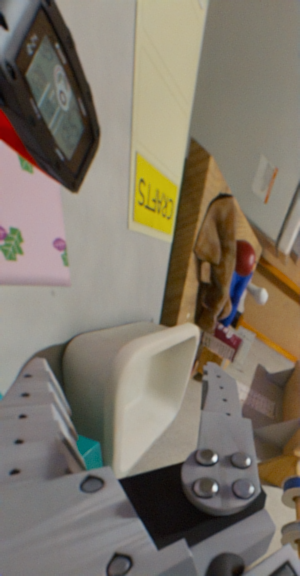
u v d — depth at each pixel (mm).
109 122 167
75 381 228
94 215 188
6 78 71
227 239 383
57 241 169
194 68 218
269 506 519
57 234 166
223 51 635
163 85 195
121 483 52
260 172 780
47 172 99
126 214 218
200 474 54
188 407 610
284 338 1749
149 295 317
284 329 1706
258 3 589
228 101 688
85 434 273
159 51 178
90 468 221
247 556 57
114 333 252
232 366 1010
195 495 50
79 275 199
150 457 431
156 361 398
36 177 141
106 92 157
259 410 847
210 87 673
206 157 279
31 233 151
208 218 337
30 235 151
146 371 405
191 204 306
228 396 93
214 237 360
